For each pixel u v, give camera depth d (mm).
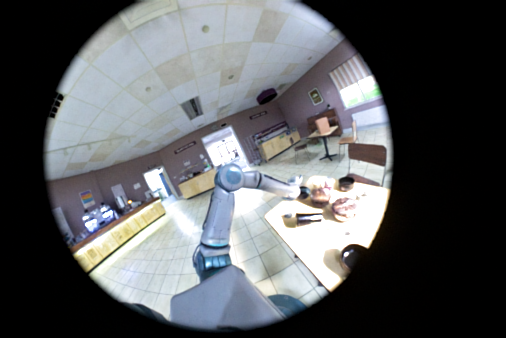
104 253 821
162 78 1123
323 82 1701
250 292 57
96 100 626
